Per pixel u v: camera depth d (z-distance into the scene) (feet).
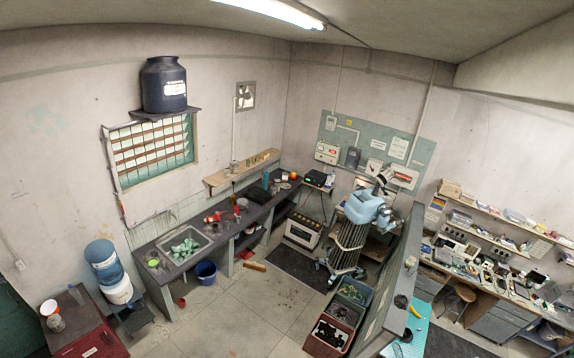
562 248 4.437
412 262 5.230
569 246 4.002
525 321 4.555
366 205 6.943
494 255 6.368
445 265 6.607
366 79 8.198
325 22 3.810
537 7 1.000
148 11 3.656
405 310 4.280
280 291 9.014
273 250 11.104
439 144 7.064
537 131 4.447
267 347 6.900
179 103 5.247
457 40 2.899
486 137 5.738
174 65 4.874
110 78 4.843
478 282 5.795
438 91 6.467
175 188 7.786
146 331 7.174
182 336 7.158
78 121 4.647
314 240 10.593
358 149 9.404
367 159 9.354
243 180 10.706
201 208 9.150
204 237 7.996
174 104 5.159
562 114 3.784
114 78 4.917
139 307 7.506
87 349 4.710
